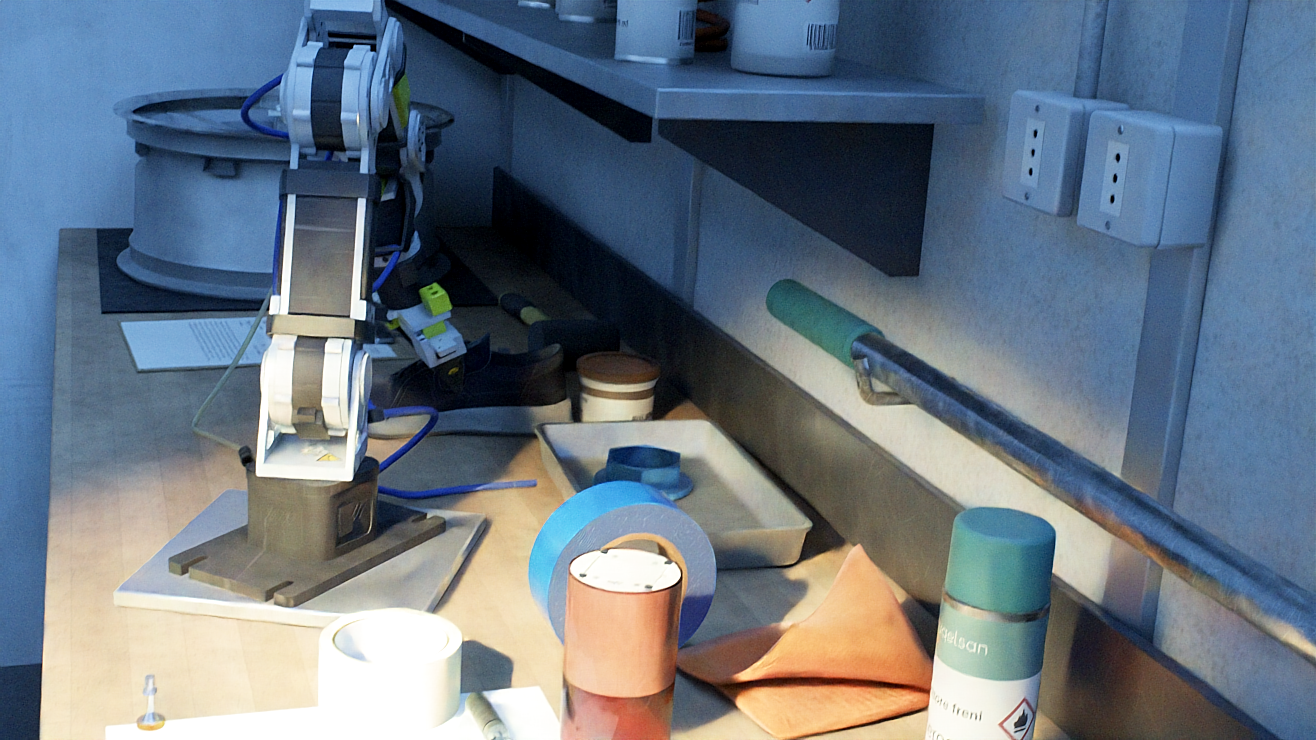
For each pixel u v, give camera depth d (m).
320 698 1.163
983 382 1.350
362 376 1.365
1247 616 0.924
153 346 2.006
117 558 1.402
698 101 1.227
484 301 2.314
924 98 1.283
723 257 1.892
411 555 1.411
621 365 1.830
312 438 1.389
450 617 1.329
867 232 1.387
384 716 1.134
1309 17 0.979
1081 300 1.213
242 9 2.657
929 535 1.385
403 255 1.678
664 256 2.085
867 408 1.553
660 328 2.020
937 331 1.420
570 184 2.477
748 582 1.433
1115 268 1.171
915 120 1.286
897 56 1.474
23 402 2.720
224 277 2.250
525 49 1.569
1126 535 1.029
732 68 1.387
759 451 1.733
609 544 1.223
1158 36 1.116
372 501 1.400
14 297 2.670
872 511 1.485
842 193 1.370
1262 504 1.032
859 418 1.570
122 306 2.173
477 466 1.675
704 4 1.894
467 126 2.821
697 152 1.321
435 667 1.140
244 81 2.689
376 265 1.681
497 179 2.792
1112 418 1.181
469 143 2.830
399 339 2.114
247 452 1.637
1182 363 1.089
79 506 1.509
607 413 1.806
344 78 1.358
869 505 1.491
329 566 1.353
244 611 1.299
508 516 1.548
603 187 2.320
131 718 1.143
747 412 1.761
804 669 1.188
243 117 1.577
